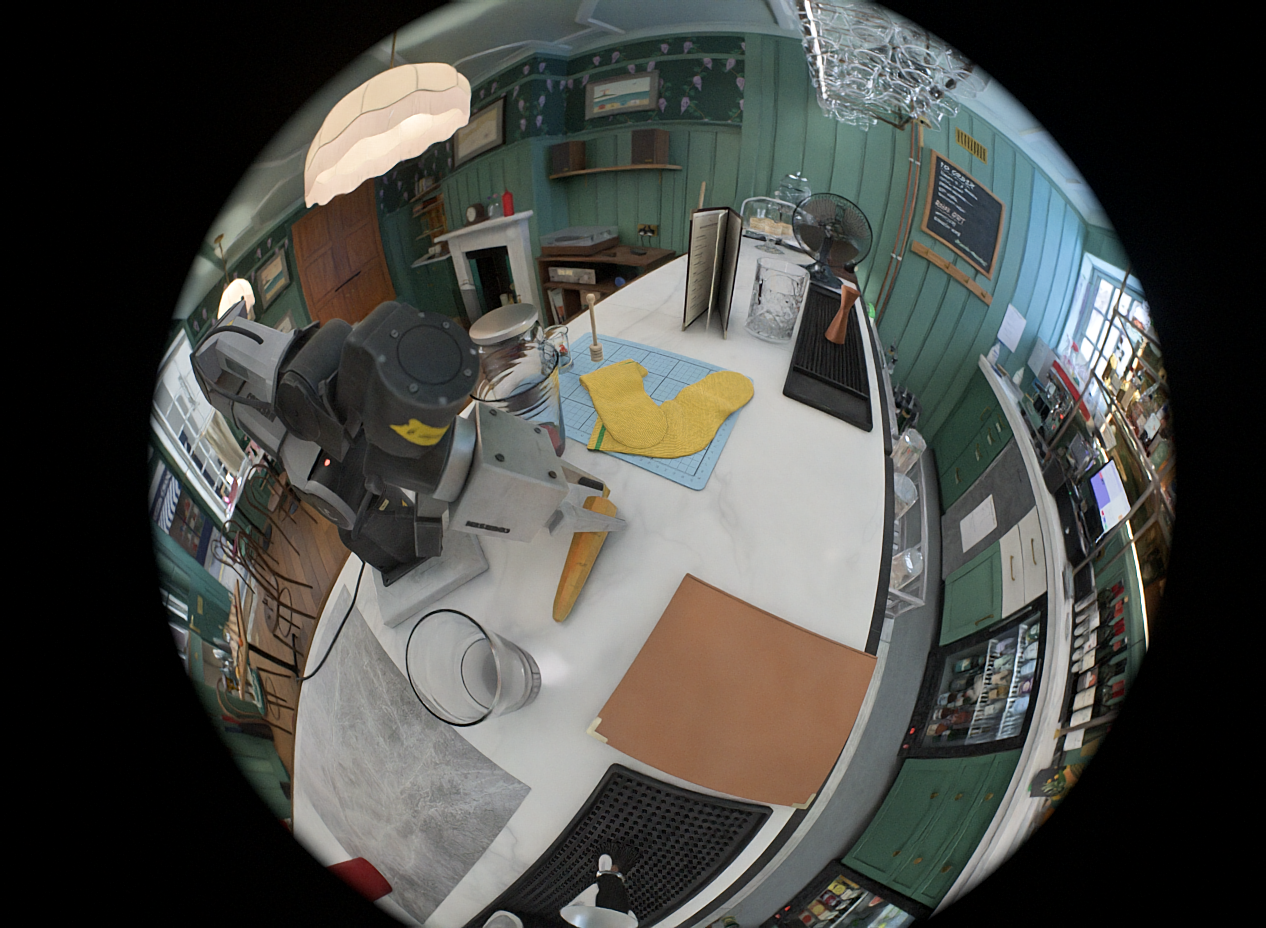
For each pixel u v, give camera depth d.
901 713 0.844
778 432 0.385
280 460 0.103
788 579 0.275
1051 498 0.449
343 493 0.145
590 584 0.270
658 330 0.523
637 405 0.388
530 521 0.209
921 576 0.408
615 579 0.274
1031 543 0.511
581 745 0.183
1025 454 0.665
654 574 0.278
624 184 1.472
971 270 0.790
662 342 0.499
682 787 0.161
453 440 0.159
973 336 1.085
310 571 1.041
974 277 0.807
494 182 1.327
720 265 0.507
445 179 1.256
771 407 0.413
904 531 0.542
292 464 0.107
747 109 0.734
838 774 0.286
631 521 0.308
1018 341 0.793
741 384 0.429
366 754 0.096
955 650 0.795
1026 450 0.658
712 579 0.276
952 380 1.400
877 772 0.663
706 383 0.426
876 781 0.626
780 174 1.074
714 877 0.076
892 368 1.048
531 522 0.210
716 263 0.431
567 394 0.412
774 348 0.508
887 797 0.478
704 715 0.195
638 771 0.171
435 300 2.568
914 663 0.994
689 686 0.210
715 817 0.137
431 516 0.184
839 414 0.401
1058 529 0.362
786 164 0.999
